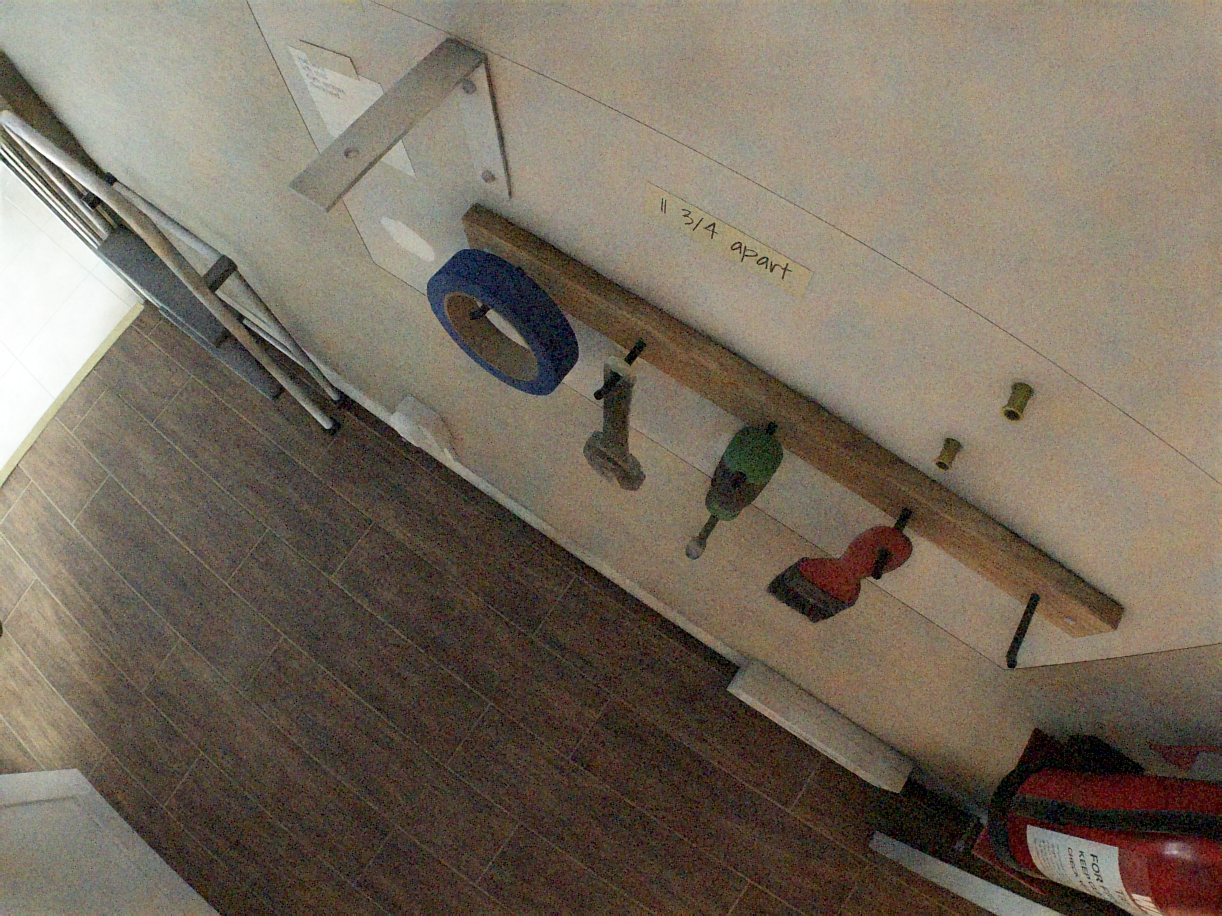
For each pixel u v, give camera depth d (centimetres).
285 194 67.2
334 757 131.7
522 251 43.7
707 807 129.7
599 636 140.1
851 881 124.8
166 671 136.0
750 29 22.2
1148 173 17.4
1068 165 19.0
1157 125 16.1
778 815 129.1
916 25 18.5
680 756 132.8
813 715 122.1
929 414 34.5
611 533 109.2
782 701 122.6
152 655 137.0
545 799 130.0
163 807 127.1
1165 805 40.2
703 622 127.0
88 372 157.7
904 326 30.3
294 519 147.0
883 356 33.0
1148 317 21.3
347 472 150.4
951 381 31.3
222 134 63.2
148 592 141.2
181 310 110.1
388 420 148.0
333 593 142.1
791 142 25.6
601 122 31.1
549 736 133.8
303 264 86.6
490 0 28.0
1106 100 16.6
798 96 23.5
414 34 33.1
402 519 147.2
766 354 39.5
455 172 43.2
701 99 26.4
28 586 140.8
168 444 152.1
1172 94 15.1
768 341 38.3
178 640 138.3
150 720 132.6
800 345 36.7
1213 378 21.2
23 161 108.7
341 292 86.5
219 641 138.4
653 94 27.7
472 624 140.6
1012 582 39.7
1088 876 45.6
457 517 147.5
